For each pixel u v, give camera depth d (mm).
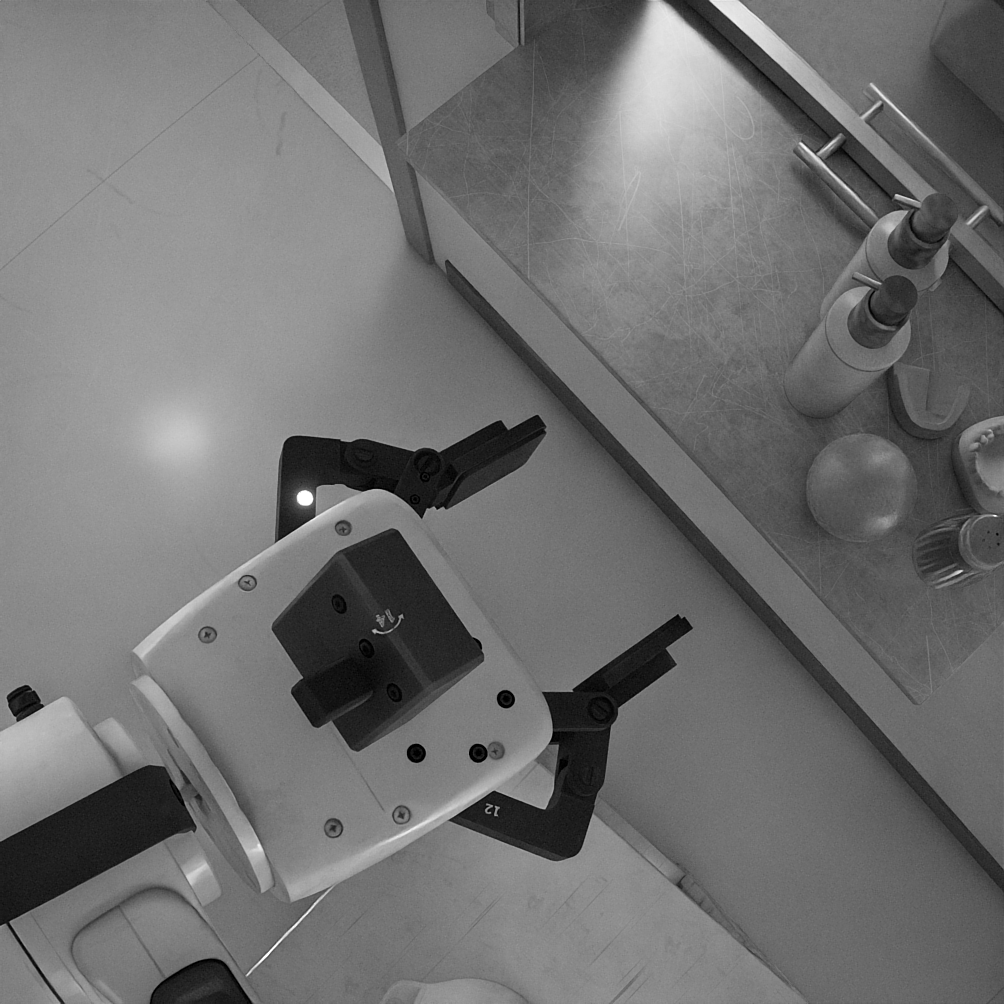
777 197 900
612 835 1010
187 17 1997
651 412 878
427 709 345
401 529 365
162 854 295
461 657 291
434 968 995
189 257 1917
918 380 870
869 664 1459
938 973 1687
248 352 1886
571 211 903
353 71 1966
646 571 1807
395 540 300
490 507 1831
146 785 291
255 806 321
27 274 1923
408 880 1009
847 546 853
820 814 1736
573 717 371
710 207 900
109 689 1801
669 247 895
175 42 1989
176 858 309
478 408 1858
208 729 326
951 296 883
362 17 1198
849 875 1719
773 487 862
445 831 1015
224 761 323
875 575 849
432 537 369
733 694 1772
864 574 849
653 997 985
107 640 1814
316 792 327
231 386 1877
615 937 995
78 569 1834
